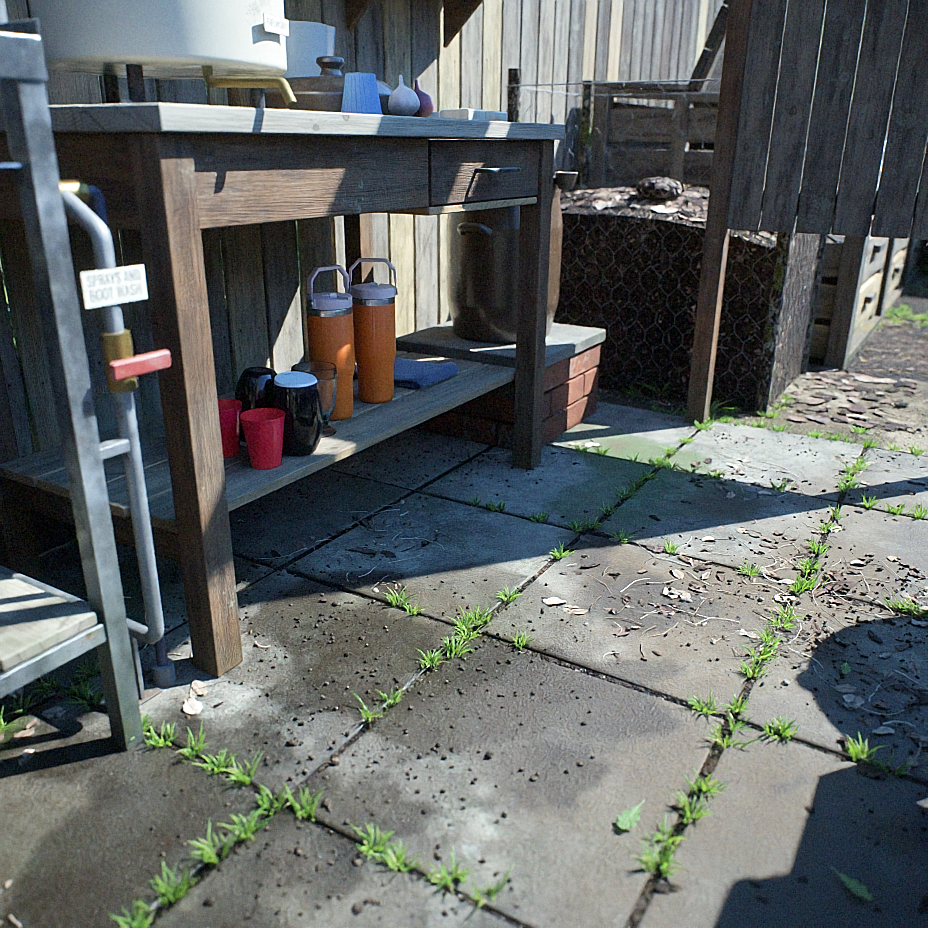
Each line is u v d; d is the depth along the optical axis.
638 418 2.518
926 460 2.199
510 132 1.669
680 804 1.046
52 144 0.880
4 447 1.456
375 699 1.232
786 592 1.538
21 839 0.983
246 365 2.042
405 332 2.585
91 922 0.879
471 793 1.059
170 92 1.716
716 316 2.355
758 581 1.580
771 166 2.172
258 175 1.169
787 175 2.158
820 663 1.332
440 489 1.989
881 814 1.031
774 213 2.201
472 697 1.242
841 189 2.105
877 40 1.974
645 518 1.844
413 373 1.935
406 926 0.877
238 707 1.216
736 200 2.240
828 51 2.031
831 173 2.106
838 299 3.018
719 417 2.543
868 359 3.222
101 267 0.973
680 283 2.585
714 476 2.089
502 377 2.014
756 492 1.987
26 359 1.562
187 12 1.118
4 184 1.204
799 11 2.038
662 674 1.300
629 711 1.215
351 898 0.909
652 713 1.211
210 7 1.131
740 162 2.207
